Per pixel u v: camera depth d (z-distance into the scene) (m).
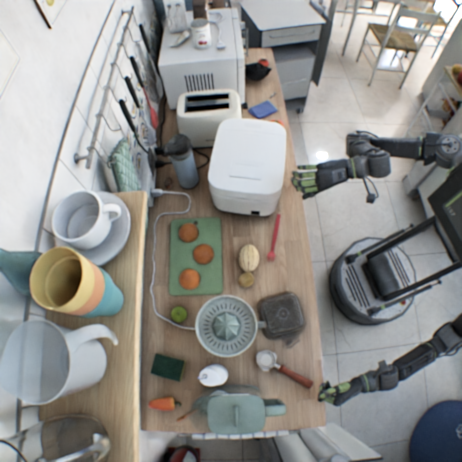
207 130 1.134
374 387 0.742
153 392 0.907
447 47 1.881
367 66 2.575
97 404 0.406
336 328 1.728
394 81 2.482
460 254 0.819
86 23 0.619
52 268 0.352
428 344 0.802
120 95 0.858
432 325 1.665
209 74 1.150
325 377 1.627
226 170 0.958
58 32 0.504
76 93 0.600
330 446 0.898
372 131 2.258
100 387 0.416
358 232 1.945
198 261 1.040
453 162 0.759
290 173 1.170
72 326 0.454
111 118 0.792
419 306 1.721
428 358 0.776
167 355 0.950
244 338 0.804
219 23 1.189
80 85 0.610
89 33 0.641
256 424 0.643
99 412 0.401
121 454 0.376
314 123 2.318
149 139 0.977
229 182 0.942
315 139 2.256
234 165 0.962
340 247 1.917
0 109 0.370
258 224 1.098
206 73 1.145
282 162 0.958
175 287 1.027
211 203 1.145
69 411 0.403
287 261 1.039
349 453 0.845
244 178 0.942
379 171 0.711
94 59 0.663
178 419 0.865
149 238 1.111
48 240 0.492
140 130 1.067
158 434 1.073
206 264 1.049
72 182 0.584
